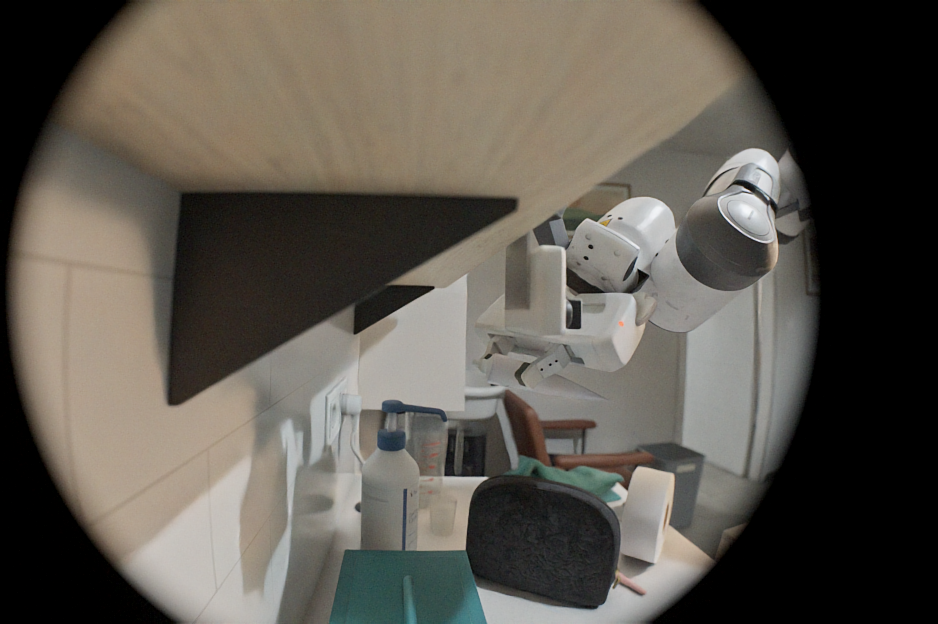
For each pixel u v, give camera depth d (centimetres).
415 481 49.6
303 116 10.4
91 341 11.9
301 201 17.3
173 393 16.7
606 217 43.2
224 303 16.9
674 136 214.5
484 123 10.6
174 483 16.7
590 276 38.1
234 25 6.6
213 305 16.9
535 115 10.0
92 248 11.9
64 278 10.6
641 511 46.4
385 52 7.6
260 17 6.4
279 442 32.5
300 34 7.0
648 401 222.7
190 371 16.7
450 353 88.5
